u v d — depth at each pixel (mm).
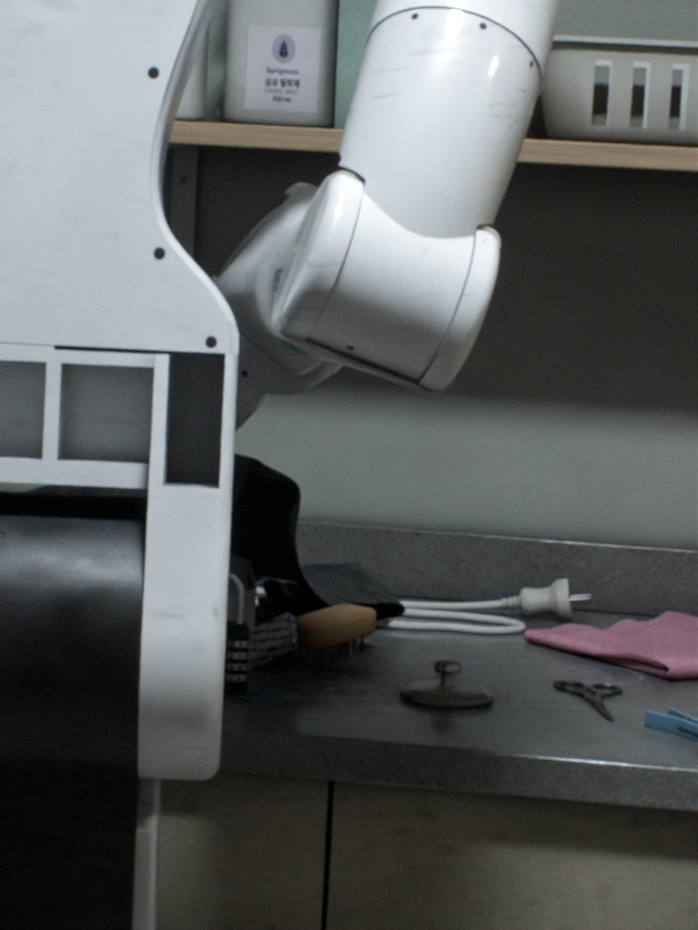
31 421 1327
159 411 1266
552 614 2018
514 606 2017
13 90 1275
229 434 1270
